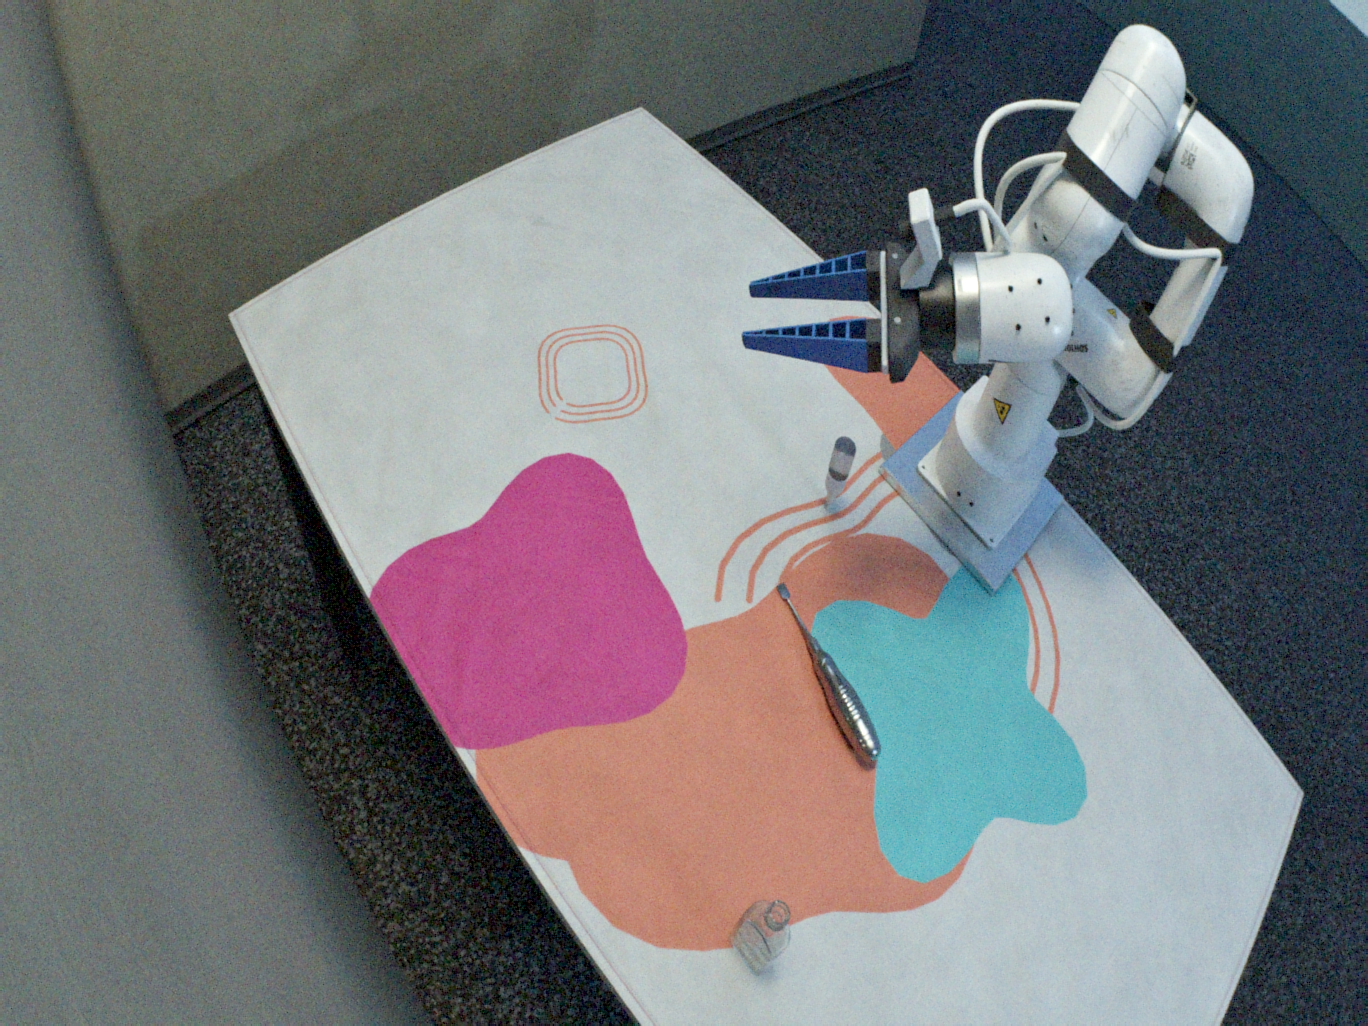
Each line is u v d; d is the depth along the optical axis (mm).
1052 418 2229
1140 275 2749
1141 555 1999
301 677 1563
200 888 296
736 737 777
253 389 1942
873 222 2606
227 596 1599
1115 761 797
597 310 1062
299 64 1534
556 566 854
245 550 1696
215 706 638
